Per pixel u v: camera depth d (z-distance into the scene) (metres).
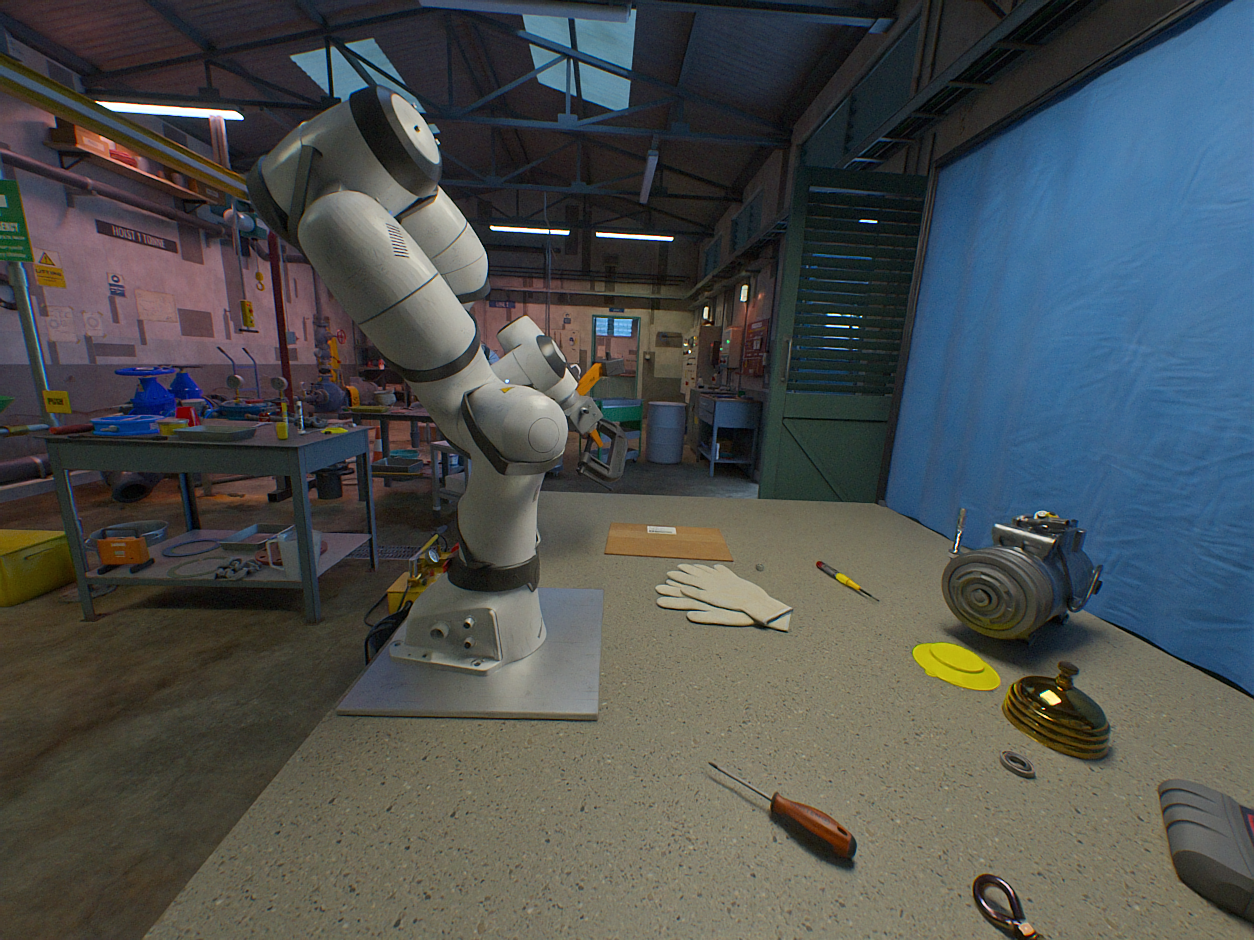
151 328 4.701
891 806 0.466
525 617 0.660
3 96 3.503
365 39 4.372
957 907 0.379
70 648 1.768
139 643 1.816
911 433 1.431
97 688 1.571
